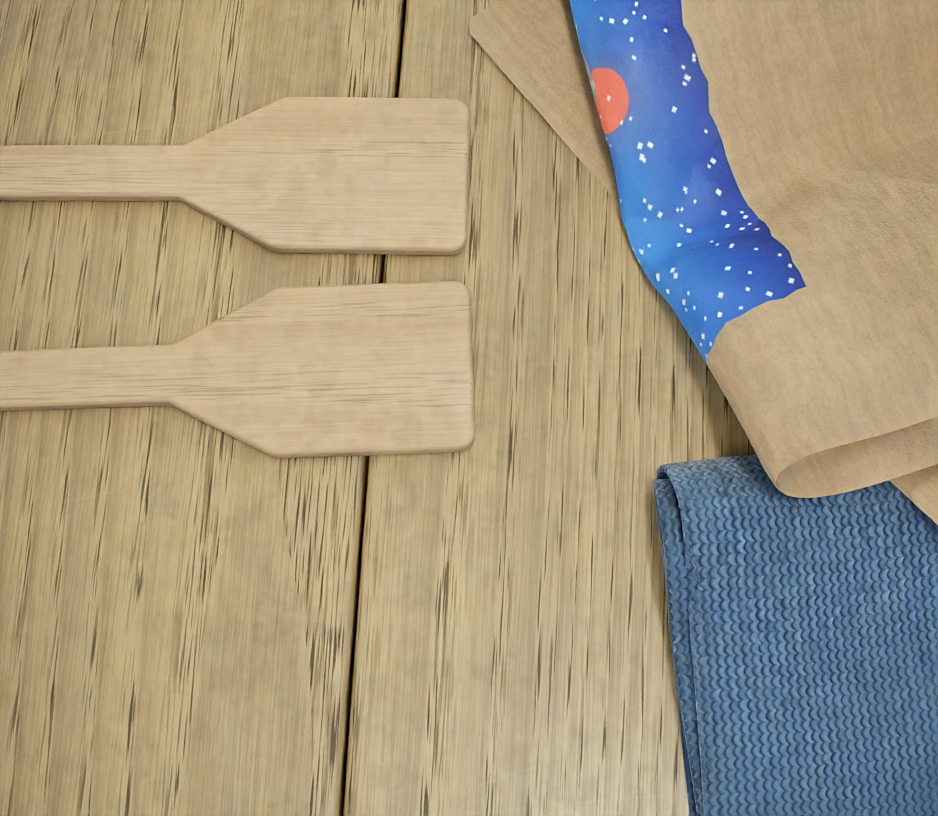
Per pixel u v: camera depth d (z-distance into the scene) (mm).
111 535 345
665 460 351
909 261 338
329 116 375
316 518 347
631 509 347
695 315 345
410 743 331
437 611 340
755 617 329
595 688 334
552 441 352
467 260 367
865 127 369
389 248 364
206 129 378
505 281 365
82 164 371
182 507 348
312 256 367
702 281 346
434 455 351
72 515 347
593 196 372
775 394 324
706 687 327
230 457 351
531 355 359
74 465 351
